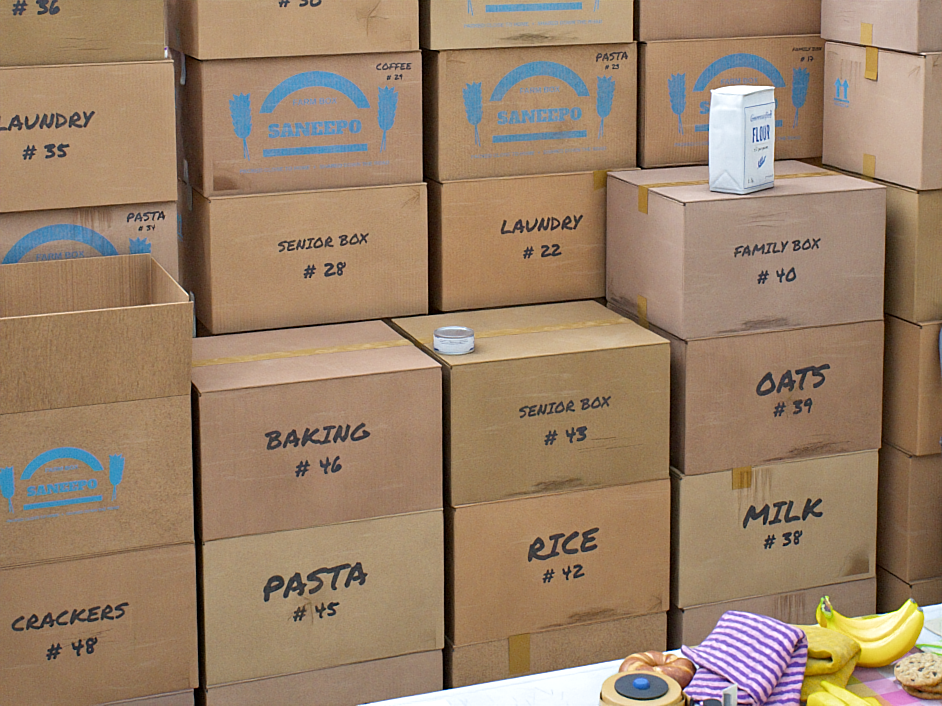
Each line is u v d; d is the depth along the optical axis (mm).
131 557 3446
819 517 3997
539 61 4109
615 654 3854
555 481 3752
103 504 3412
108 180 3771
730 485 3907
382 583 3636
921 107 3889
